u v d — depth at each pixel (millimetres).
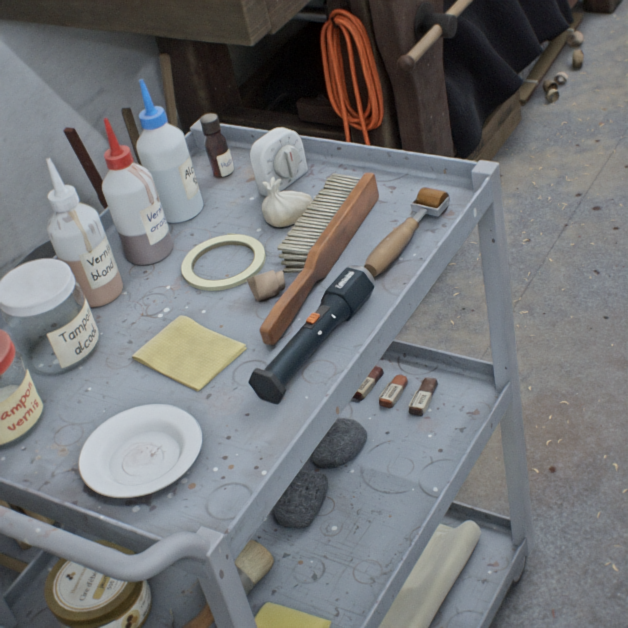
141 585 1392
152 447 1145
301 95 2754
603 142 2854
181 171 1417
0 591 2081
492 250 1439
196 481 1105
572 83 3099
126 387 1230
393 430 1583
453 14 2163
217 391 1200
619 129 2886
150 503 1094
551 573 1901
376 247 1303
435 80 2262
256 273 1345
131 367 1255
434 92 2269
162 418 1160
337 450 1537
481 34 2552
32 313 1211
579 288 2444
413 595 1745
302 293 1269
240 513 1026
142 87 1365
